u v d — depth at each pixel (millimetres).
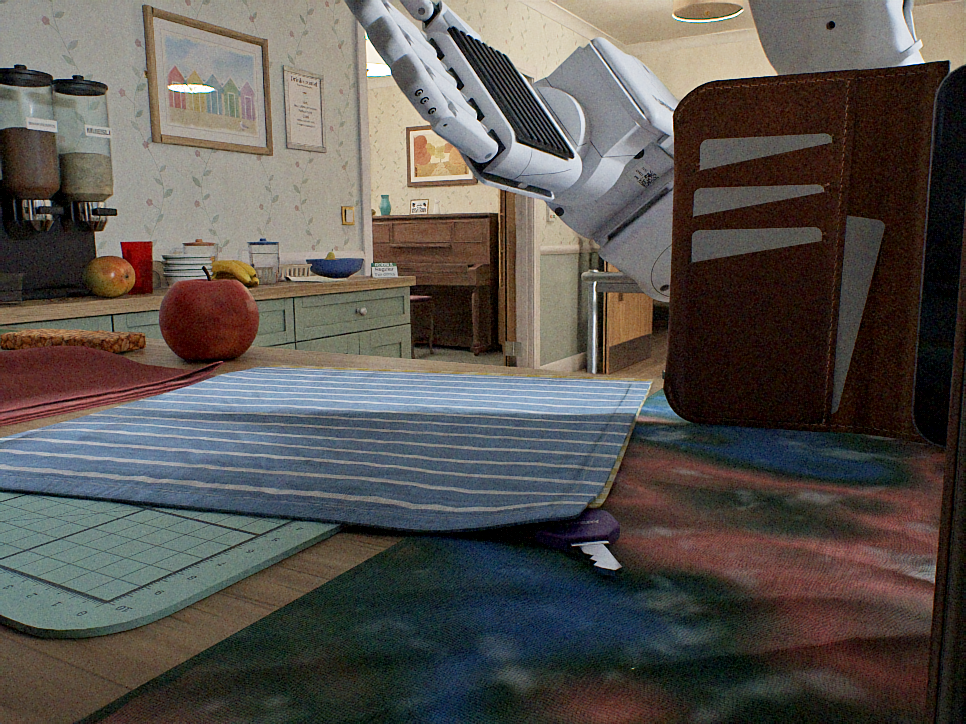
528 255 5421
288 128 3330
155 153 2793
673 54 6337
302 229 3456
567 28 5641
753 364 358
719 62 6173
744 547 225
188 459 305
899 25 679
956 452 110
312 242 3516
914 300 331
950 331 314
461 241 7096
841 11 645
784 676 159
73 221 2362
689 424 374
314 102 3461
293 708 150
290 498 259
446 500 257
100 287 2151
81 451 318
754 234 350
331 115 3568
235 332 588
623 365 6176
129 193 2715
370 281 3089
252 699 153
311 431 354
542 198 442
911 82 322
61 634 179
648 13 5546
